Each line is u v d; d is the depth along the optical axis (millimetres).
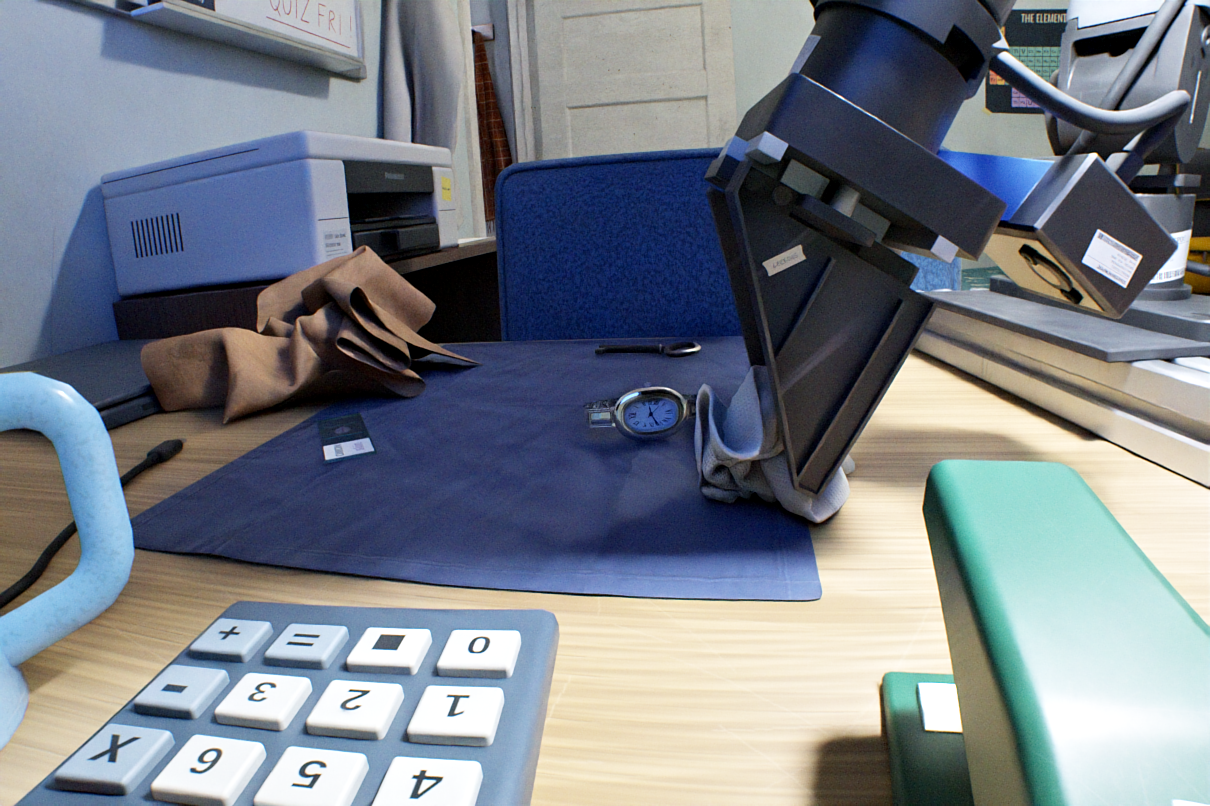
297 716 127
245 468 313
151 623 183
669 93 2549
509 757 117
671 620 181
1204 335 253
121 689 152
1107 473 241
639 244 592
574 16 2530
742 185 189
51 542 228
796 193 188
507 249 634
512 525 242
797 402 207
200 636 158
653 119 2601
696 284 589
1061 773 55
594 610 188
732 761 129
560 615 186
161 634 178
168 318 719
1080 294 196
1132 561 82
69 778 103
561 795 123
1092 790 53
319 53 1062
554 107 2650
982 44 176
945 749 116
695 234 581
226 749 112
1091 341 267
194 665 144
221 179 677
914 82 179
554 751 135
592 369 461
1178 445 230
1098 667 65
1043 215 183
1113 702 60
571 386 421
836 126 166
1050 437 284
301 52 1035
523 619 166
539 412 371
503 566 213
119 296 766
